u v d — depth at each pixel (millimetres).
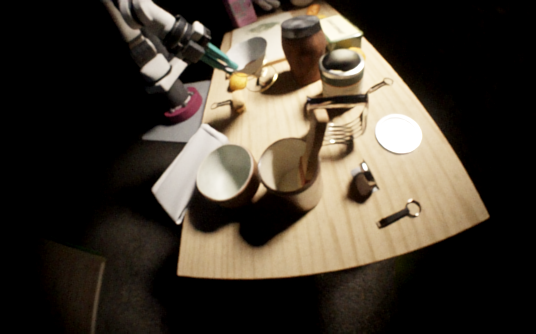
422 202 283
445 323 429
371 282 693
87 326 658
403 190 311
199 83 896
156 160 1678
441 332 409
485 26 545
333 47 612
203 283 889
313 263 281
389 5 1235
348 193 344
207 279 902
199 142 464
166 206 411
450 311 456
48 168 1761
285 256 302
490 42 536
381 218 294
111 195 1541
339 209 330
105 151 2069
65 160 2323
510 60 450
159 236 1155
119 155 1916
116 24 463
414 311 529
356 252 272
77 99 1586
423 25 933
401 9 1113
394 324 526
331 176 378
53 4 5132
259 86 649
